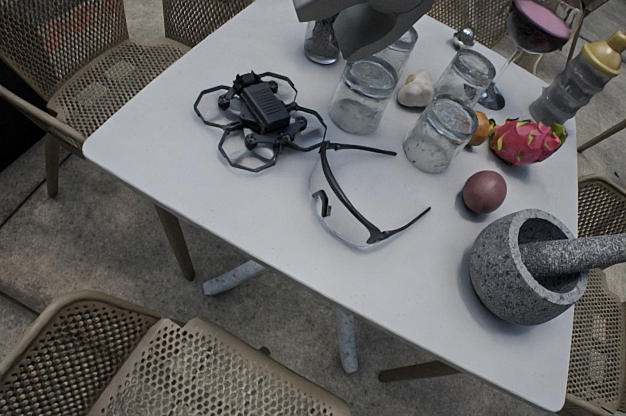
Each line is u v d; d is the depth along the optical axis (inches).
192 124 18.52
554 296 13.61
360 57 14.76
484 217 19.62
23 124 43.94
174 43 37.75
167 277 43.00
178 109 18.82
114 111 31.88
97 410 20.47
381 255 17.08
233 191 17.10
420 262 17.34
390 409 40.70
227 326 41.77
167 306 41.35
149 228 45.48
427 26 28.67
